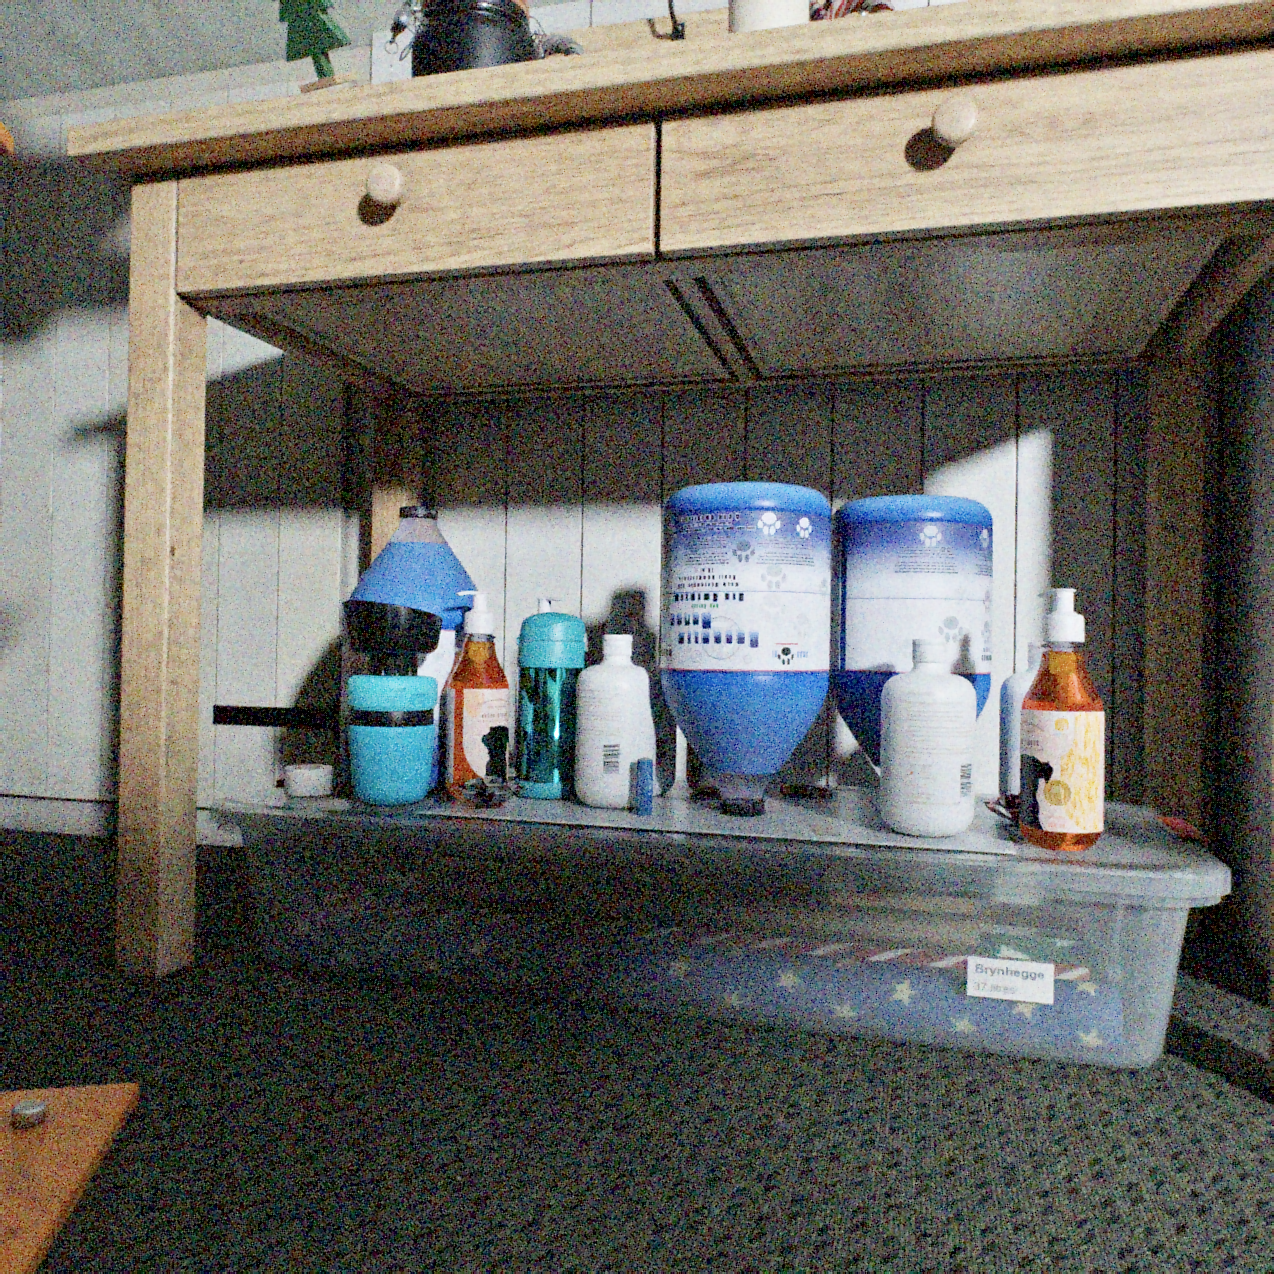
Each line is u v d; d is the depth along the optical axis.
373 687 0.926
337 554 1.449
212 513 1.503
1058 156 0.735
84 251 1.569
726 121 0.798
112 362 1.553
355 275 0.881
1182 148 0.714
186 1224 0.539
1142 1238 0.541
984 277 0.902
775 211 0.788
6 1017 0.826
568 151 0.832
